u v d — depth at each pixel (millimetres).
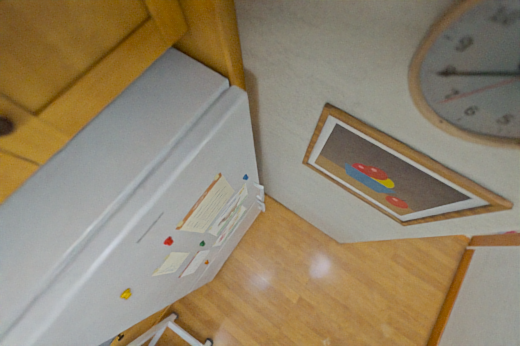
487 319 1538
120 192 470
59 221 453
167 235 626
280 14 509
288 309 1932
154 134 513
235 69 720
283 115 856
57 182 480
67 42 343
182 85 557
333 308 1928
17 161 368
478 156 501
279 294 1971
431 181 633
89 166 491
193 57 604
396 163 661
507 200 536
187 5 448
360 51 467
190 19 478
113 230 449
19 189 477
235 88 555
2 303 406
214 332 1888
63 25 328
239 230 1708
